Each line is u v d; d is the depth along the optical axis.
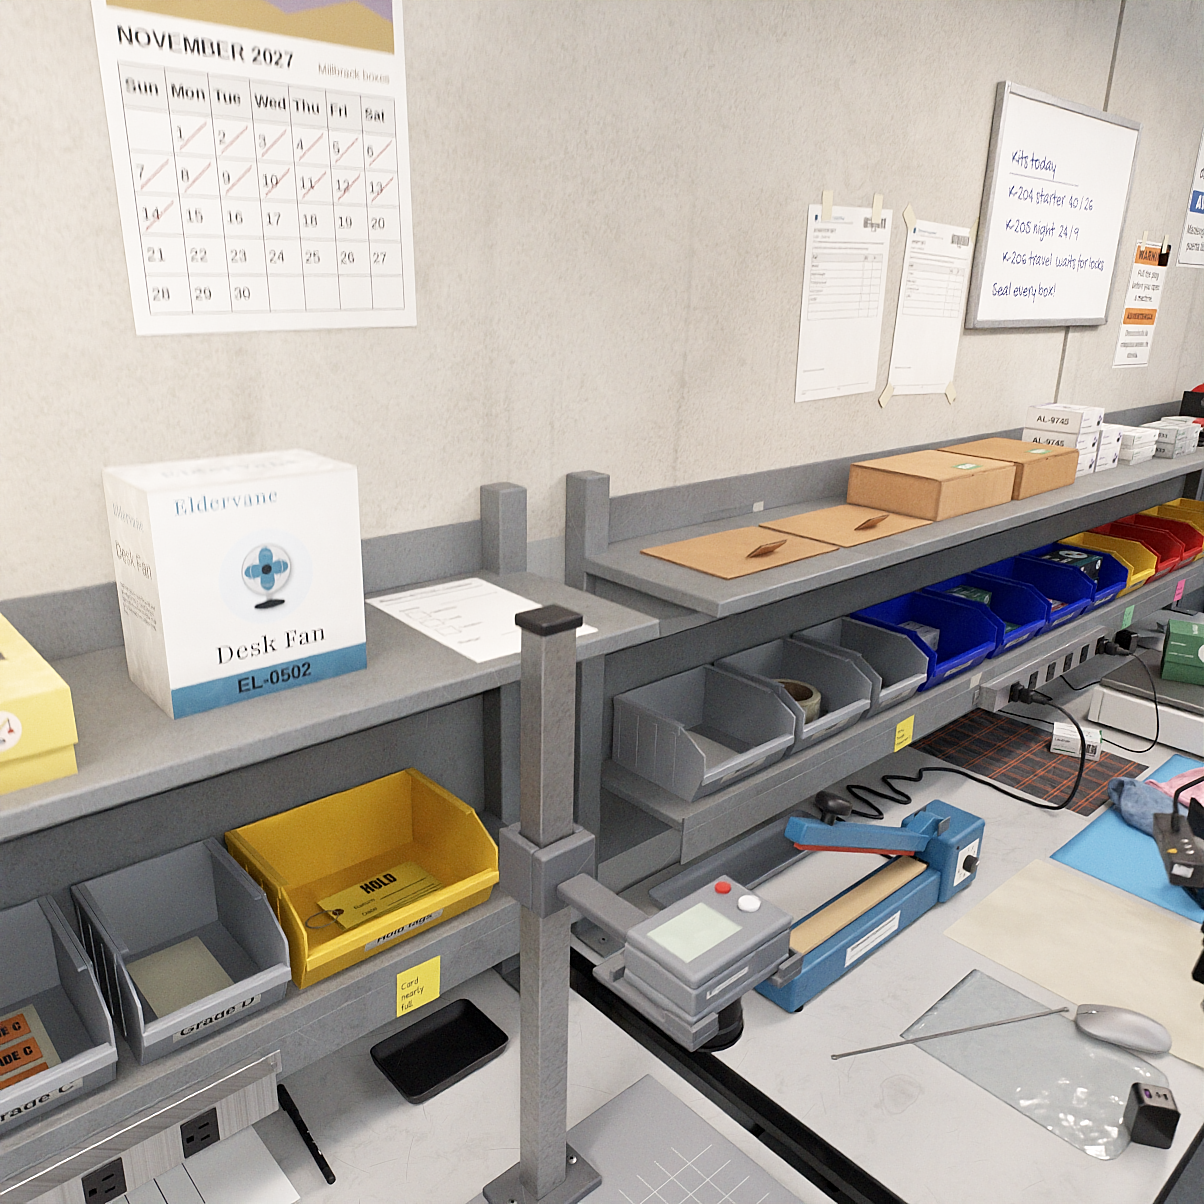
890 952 1.374
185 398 0.882
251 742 0.722
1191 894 1.512
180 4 0.800
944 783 1.845
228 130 0.849
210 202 0.853
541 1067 0.907
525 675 0.800
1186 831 1.025
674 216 1.226
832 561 1.225
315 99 0.892
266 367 0.925
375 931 0.946
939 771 1.890
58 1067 0.773
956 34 1.529
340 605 0.822
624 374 1.236
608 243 1.166
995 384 1.899
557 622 0.773
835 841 1.249
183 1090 0.832
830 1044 1.205
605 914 0.793
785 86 1.301
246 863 0.967
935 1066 1.176
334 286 0.948
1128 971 1.347
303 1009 0.898
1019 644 1.877
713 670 1.454
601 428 1.232
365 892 1.065
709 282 1.297
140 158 0.808
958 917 1.454
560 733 0.812
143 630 0.764
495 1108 1.099
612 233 1.166
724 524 1.394
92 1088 0.809
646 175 1.179
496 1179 0.979
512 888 0.856
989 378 1.877
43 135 0.761
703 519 1.398
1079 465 1.814
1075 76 1.810
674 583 1.118
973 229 1.703
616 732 1.363
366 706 0.783
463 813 1.069
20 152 0.754
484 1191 0.968
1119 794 1.767
